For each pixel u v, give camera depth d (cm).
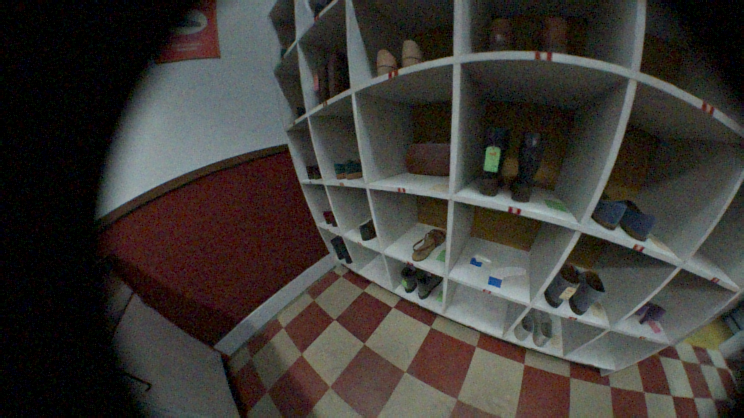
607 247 52.8
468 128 38.2
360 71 33.5
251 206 60.8
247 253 63.6
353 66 30.8
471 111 36.5
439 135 64.4
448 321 92.3
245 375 47.7
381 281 103.4
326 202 103.6
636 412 30.8
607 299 44.8
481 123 48.9
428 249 74.9
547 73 20.4
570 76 18.5
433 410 53.3
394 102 51.0
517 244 77.2
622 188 39.7
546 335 66.4
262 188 63.8
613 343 55.6
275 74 41.4
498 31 17.1
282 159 68.8
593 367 57.8
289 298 93.6
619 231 28.6
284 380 53.5
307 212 95.6
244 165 51.0
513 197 39.9
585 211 28.4
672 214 21.8
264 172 62.0
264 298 76.4
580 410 43.2
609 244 51.7
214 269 46.8
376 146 52.6
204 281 41.8
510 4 20.1
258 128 50.1
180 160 22.7
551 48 15.2
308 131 73.2
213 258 45.9
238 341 58.2
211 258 44.9
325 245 117.0
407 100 51.0
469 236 85.7
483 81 31.1
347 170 61.1
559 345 64.0
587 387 50.9
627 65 10.0
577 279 43.2
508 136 32.7
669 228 22.7
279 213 77.5
